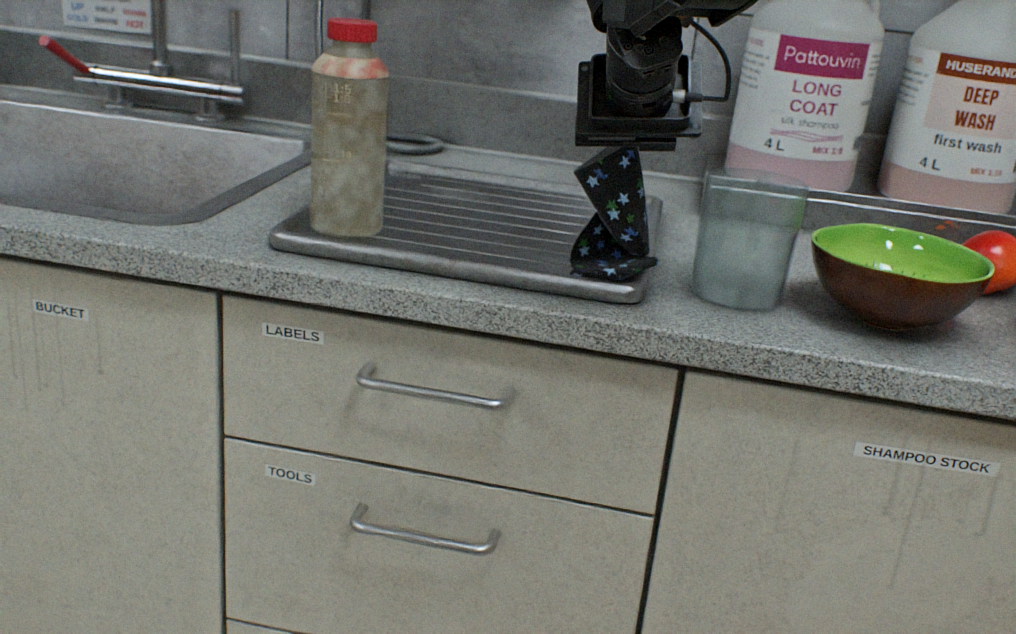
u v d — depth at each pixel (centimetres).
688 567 94.7
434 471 96.6
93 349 99.4
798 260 107.5
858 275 84.3
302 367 95.4
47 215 97.7
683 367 89.8
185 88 143.4
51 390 102.2
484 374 91.8
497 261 95.1
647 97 77.6
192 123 141.6
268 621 107.3
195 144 141.0
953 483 86.5
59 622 113.5
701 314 89.0
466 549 94.3
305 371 95.5
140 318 97.0
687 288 95.3
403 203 111.1
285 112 148.0
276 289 90.7
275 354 95.5
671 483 91.9
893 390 82.6
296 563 103.8
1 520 109.8
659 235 111.6
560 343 87.1
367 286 88.8
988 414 81.8
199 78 143.7
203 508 103.6
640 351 85.8
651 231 105.7
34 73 153.8
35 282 97.9
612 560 96.1
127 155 143.7
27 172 148.0
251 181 115.7
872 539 89.9
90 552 108.8
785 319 89.8
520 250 99.0
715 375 87.6
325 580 103.8
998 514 86.7
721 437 89.3
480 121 142.6
